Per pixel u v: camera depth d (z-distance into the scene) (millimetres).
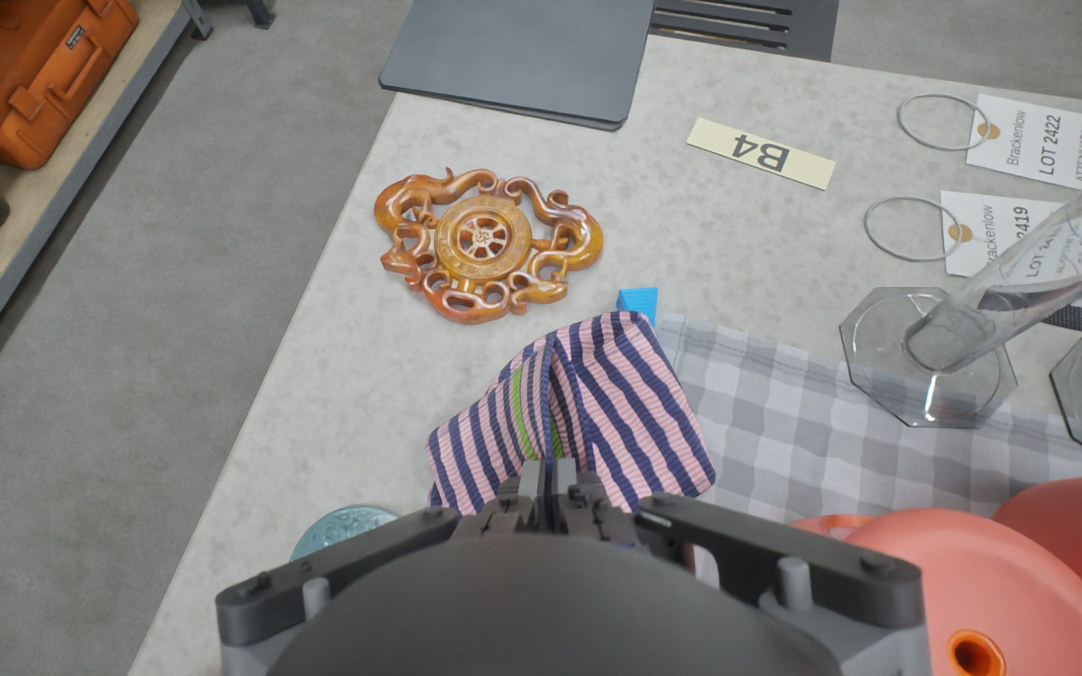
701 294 304
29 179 1413
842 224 311
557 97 356
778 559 118
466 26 385
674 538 144
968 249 297
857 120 334
